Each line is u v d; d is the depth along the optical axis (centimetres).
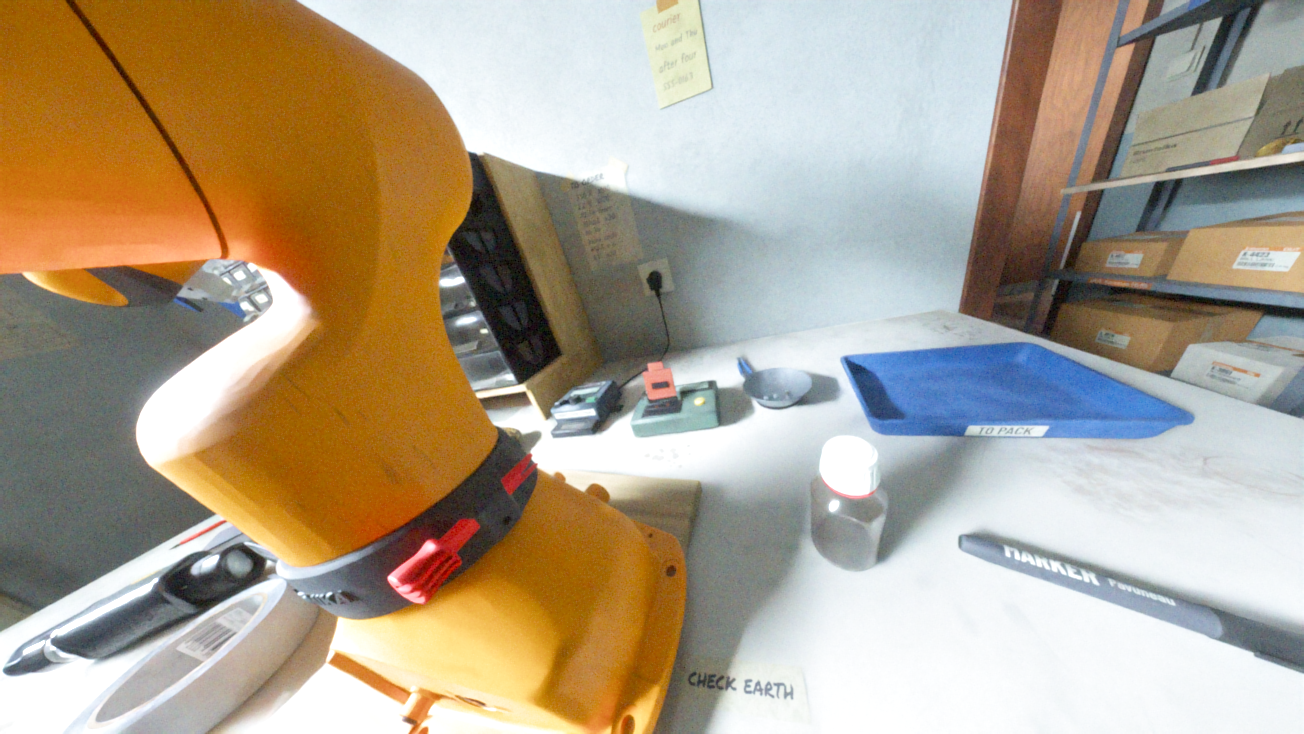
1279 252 69.0
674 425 38.6
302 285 10.7
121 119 7.0
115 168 7.3
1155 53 101.6
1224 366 81.7
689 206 58.5
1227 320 87.3
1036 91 40.9
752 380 44.2
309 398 9.8
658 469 33.9
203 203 9.1
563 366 61.1
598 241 64.8
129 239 8.3
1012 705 12.2
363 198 11.3
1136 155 92.6
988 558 16.9
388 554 11.7
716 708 14.6
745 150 52.3
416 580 10.5
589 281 69.9
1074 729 11.2
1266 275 71.4
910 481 24.1
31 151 6.3
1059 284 148.1
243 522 10.0
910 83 44.0
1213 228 79.2
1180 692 11.2
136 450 96.9
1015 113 42.5
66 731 16.6
